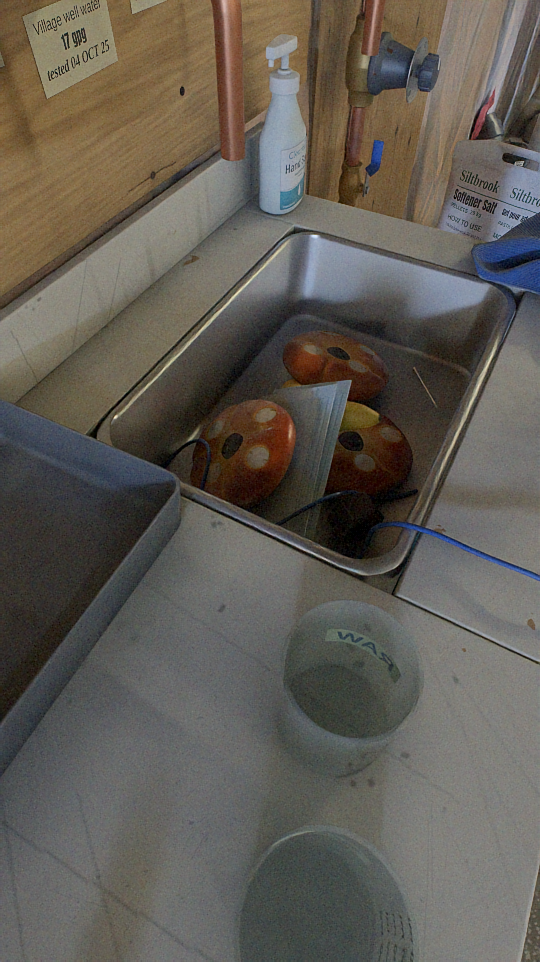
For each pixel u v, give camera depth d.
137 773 0.312
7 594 0.375
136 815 0.300
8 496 0.425
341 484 0.556
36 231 0.457
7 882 0.282
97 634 0.347
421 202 1.840
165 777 0.311
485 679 0.345
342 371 0.618
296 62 0.718
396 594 0.381
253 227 0.677
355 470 0.559
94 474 0.432
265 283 0.645
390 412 0.652
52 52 0.407
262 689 0.341
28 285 0.501
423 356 0.712
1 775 0.305
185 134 0.577
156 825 0.297
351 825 0.298
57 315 0.493
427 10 1.094
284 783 0.310
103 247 0.511
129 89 0.487
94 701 0.336
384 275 0.658
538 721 0.330
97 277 0.520
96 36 0.435
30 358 0.484
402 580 0.387
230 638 0.360
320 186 0.963
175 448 0.604
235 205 0.690
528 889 0.281
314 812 0.301
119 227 0.531
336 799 0.305
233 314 0.602
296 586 0.383
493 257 0.615
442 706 0.335
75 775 0.311
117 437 0.491
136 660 0.351
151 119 0.525
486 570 0.392
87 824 0.297
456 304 0.640
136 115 0.506
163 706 0.334
